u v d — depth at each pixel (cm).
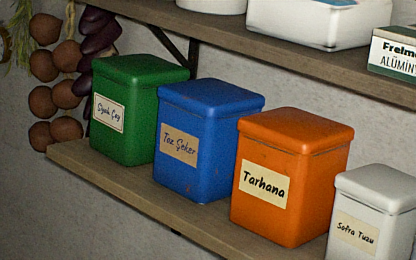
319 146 104.6
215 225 113.2
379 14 104.2
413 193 98.1
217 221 114.5
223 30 105.5
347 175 101.6
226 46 104.8
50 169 180.9
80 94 154.0
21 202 192.7
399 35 88.7
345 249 102.1
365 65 94.7
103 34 149.1
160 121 122.2
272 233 109.2
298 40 101.2
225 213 117.4
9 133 191.6
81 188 173.2
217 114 114.5
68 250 181.0
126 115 127.5
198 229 111.6
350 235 101.1
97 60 131.8
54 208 182.4
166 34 145.7
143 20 115.9
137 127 128.5
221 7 115.4
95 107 133.9
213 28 106.3
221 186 120.7
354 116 118.8
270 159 107.2
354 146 119.7
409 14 109.5
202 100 116.1
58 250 184.0
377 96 89.3
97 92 132.8
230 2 115.7
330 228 103.7
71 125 163.3
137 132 128.8
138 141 129.5
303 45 101.8
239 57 133.6
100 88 132.0
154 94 128.8
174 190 122.5
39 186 185.5
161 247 156.6
